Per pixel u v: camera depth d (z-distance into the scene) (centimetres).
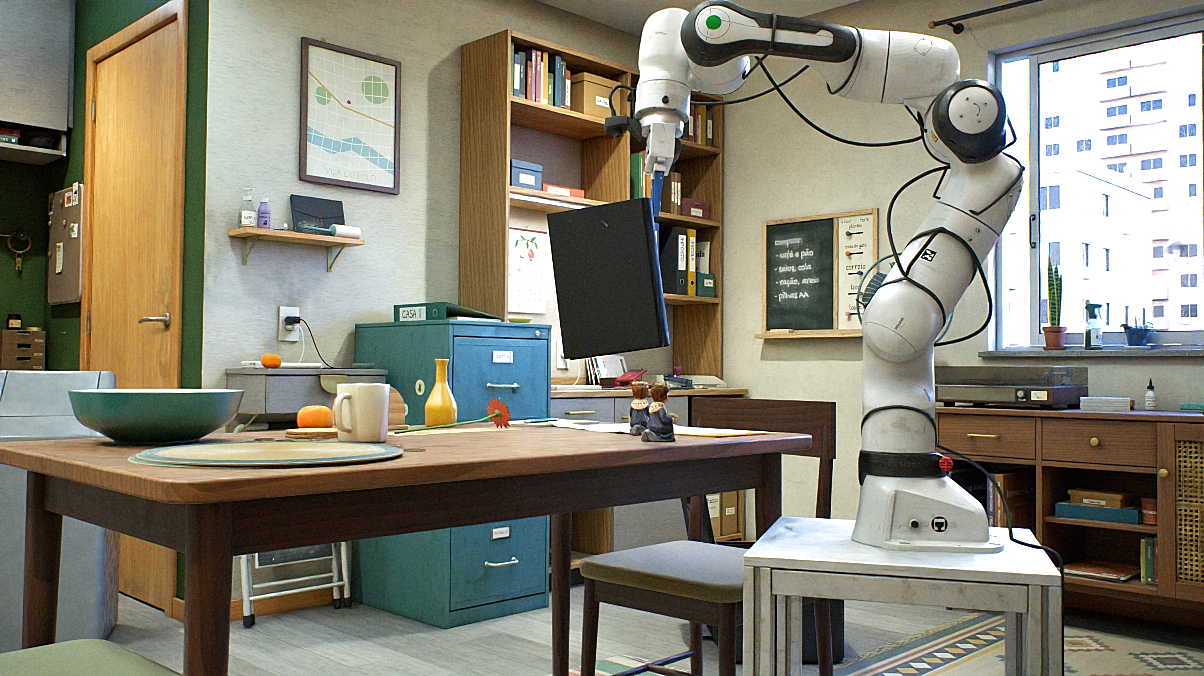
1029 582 134.3
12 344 438.0
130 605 368.0
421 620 347.0
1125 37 377.9
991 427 358.6
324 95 374.3
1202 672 294.9
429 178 408.6
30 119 424.4
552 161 455.4
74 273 423.9
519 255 440.6
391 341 364.2
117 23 403.7
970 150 149.3
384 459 129.8
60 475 128.4
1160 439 318.6
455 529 341.3
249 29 355.1
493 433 184.9
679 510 445.1
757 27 152.7
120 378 392.3
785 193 472.5
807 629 300.8
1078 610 372.5
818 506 221.0
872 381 160.7
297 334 365.4
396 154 395.2
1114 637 333.1
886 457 154.2
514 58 407.0
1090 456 335.1
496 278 400.7
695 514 242.3
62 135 435.2
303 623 344.3
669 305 512.1
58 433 305.9
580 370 467.1
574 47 467.3
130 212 389.6
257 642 320.2
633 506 424.2
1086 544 372.6
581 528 427.4
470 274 412.3
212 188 344.8
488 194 405.6
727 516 474.9
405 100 400.9
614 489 158.7
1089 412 334.6
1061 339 383.7
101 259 409.8
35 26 426.3
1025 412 349.2
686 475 171.2
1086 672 293.9
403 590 354.9
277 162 361.9
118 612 357.5
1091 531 371.5
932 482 153.0
